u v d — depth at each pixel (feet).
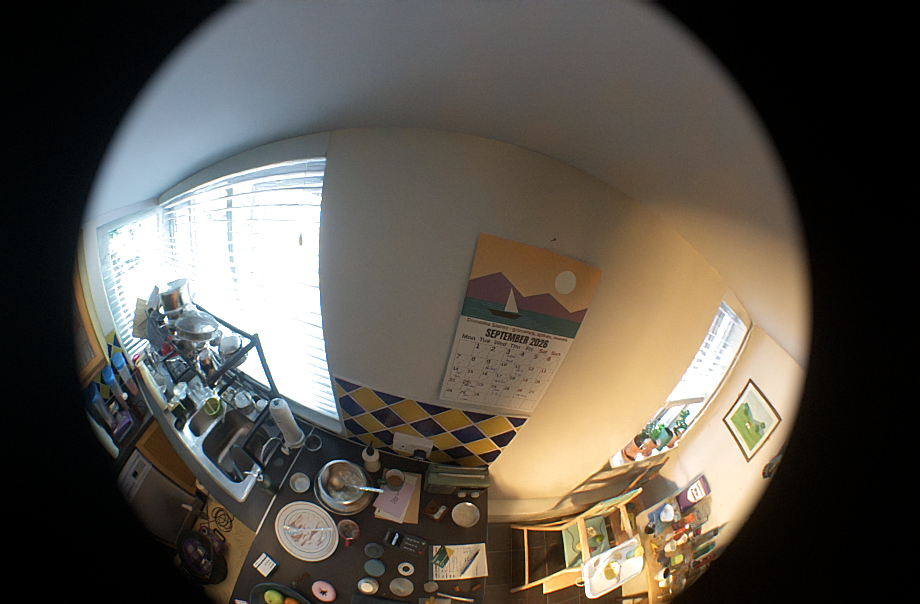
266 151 1.124
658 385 1.709
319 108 0.703
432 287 1.523
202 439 1.372
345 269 1.534
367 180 1.249
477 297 1.495
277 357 2.240
